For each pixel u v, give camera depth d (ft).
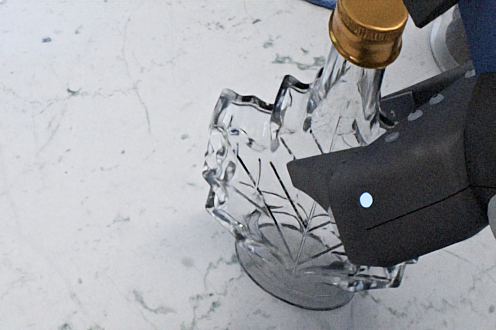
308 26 2.112
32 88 2.030
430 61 2.061
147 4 2.145
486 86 1.127
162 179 1.914
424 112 1.259
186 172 1.921
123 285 1.797
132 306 1.775
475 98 1.138
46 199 1.893
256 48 2.080
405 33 2.101
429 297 1.771
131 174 1.920
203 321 1.757
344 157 1.330
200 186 1.904
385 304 1.766
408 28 2.109
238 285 1.793
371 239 1.201
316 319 1.754
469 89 1.242
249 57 2.068
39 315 1.768
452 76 1.411
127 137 1.965
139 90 2.025
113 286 1.796
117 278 1.804
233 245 1.836
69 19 2.124
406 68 2.051
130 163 1.933
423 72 2.045
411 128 1.231
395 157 1.181
